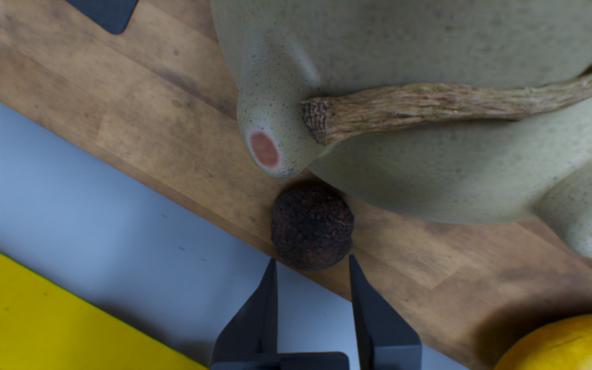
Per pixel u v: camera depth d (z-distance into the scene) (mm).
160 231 508
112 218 494
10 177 474
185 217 532
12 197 462
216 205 385
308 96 166
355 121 151
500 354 394
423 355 550
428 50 146
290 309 515
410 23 143
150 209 519
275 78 159
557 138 153
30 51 346
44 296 395
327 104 153
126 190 522
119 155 382
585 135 150
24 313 380
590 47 133
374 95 151
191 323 460
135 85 338
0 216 445
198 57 310
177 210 533
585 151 155
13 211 454
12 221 447
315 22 155
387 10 143
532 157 160
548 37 134
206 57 309
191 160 364
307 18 156
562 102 137
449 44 143
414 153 171
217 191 375
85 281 442
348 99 152
